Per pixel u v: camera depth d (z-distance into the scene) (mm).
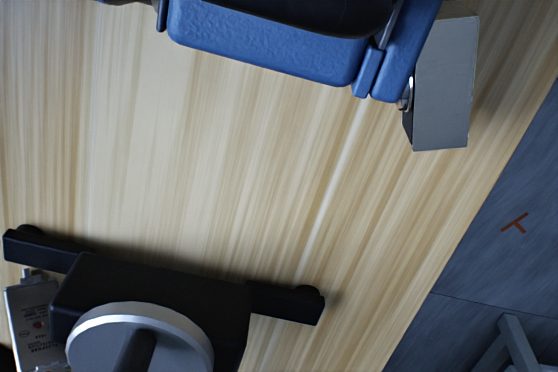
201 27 130
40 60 223
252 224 271
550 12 203
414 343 1661
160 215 269
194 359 222
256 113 233
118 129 241
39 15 211
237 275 293
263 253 282
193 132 240
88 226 275
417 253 278
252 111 233
